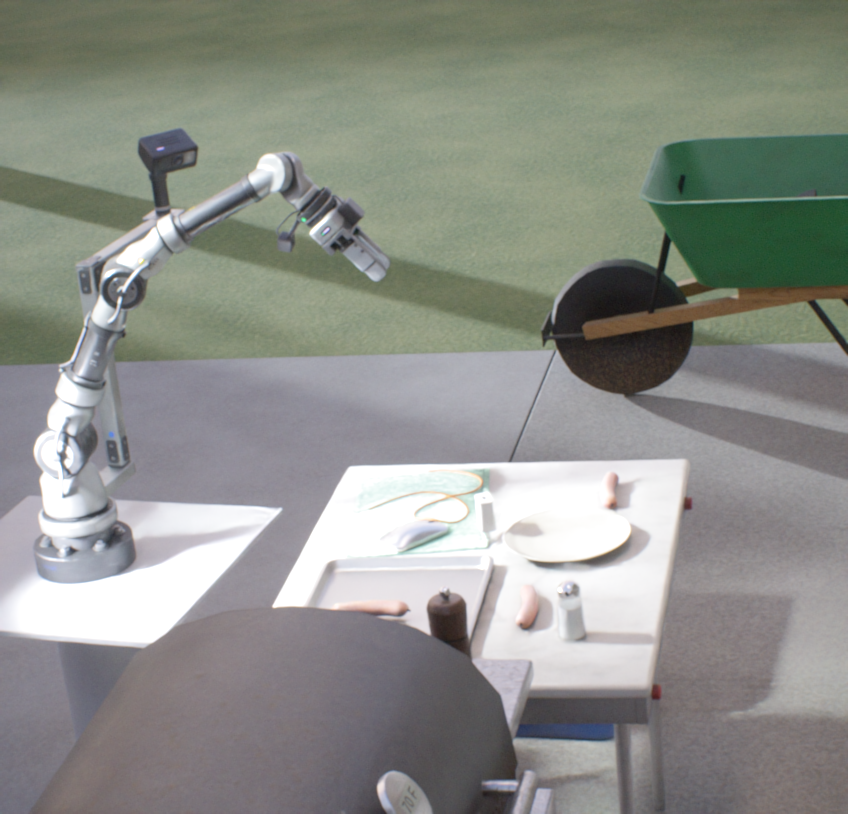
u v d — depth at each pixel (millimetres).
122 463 3730
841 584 4618
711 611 4566
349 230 3301
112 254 3666
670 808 3850
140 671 2337
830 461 5252
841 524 4904
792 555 4780
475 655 3031
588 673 2945
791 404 5633
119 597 3443
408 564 3321
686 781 3931
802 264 5356
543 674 2957
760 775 3922
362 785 2061
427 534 3395
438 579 3274
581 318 5742
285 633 2312
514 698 2581
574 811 3877
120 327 3399
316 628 2322
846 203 5198
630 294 5689
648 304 5689
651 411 5690
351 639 2301
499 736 2329
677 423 5592
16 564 3607
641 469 3596
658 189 5540
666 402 5741
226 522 3685
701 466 5308
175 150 3739
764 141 5795
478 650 3044
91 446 3503
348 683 2219
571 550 3311
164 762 2079
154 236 3336
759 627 4473
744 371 5899
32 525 3760
